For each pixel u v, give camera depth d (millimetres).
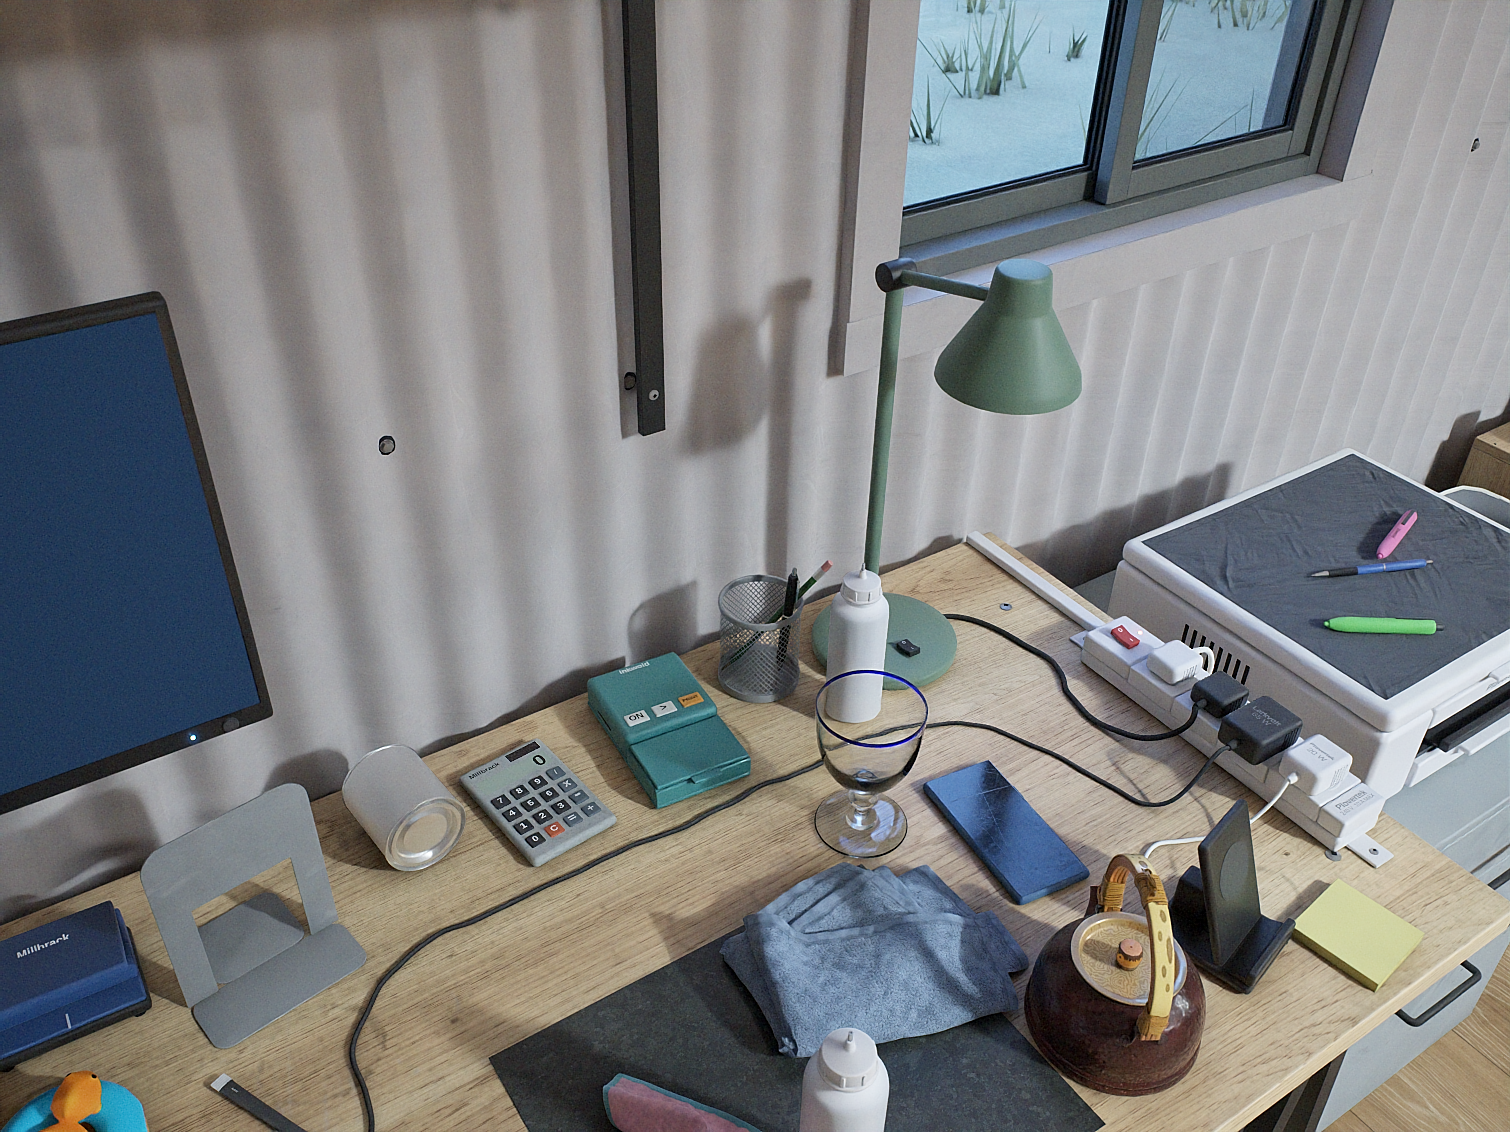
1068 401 1048
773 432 1333
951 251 1372
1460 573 1486
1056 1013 970
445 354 1073
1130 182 1485
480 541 1197
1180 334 1640
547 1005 1020
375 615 1155
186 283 926
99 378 755
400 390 1070
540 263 1090
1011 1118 951
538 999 1024
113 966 958
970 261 1393
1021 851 1143
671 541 1311
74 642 827
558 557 1256
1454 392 2116
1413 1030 1710
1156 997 903
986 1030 1009
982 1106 958
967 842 1158
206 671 890
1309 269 1724
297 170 928
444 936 1071
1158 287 1560
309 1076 968
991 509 1591
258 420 1012
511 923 1083
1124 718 1297
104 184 879
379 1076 969
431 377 1068
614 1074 973
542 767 1211
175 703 889
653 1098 952
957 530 1561
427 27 944
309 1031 998
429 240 1016
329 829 1161
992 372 1034
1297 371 1812
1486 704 1451
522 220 1052
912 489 1477
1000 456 1548
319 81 921
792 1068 979
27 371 732
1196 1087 974
